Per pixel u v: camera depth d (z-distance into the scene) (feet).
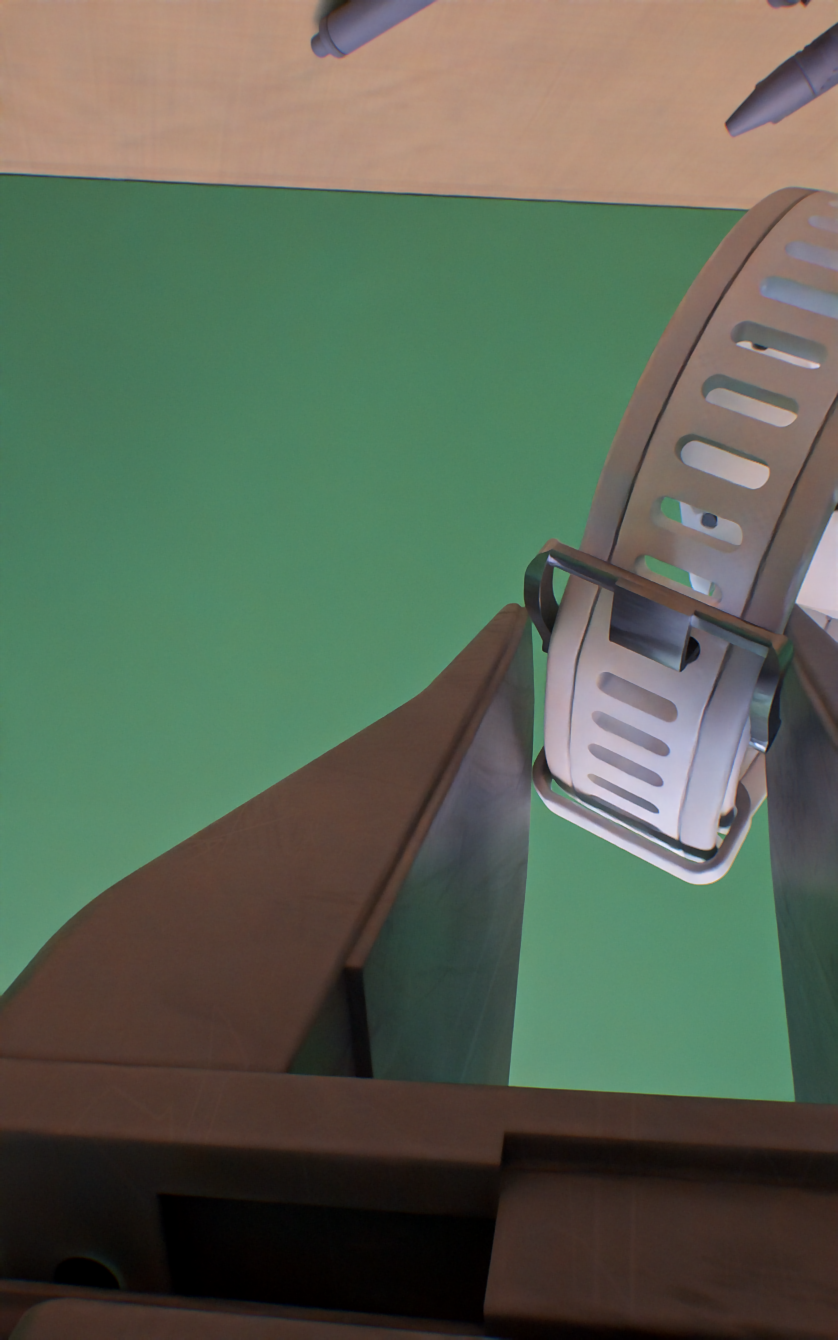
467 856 0.308
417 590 1.401
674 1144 0.167
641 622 0.321
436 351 1.425
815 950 0.321
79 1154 0.178
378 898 0.239
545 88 1.217
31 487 1.311
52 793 1.296
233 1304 0.174
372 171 1.371
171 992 0.210
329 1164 0.171
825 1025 0.311
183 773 1.329
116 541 1.328
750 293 0.322
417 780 0.286
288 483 1.375
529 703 0.417
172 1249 0.185
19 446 1.311
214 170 1.347
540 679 1.429
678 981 1.444
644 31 1.129
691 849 0.400
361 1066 0.224
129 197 1.354
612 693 0.351
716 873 0.398
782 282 0.323
